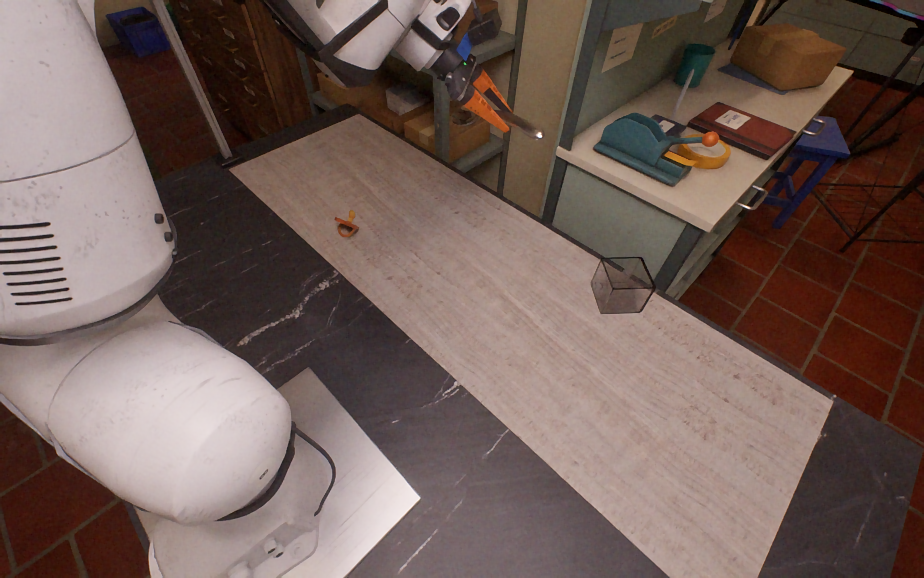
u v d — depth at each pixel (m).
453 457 0.622
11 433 1.399
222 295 0.814
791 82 1.100
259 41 1.692
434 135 1.511
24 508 1.256
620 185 0.870
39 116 0.169
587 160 0.901
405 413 0.665
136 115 2.752
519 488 0.596
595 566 0.537
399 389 0.691
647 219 0.879
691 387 0.697
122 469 0.247
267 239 0.916
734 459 0.622
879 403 1.507
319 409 0.655
